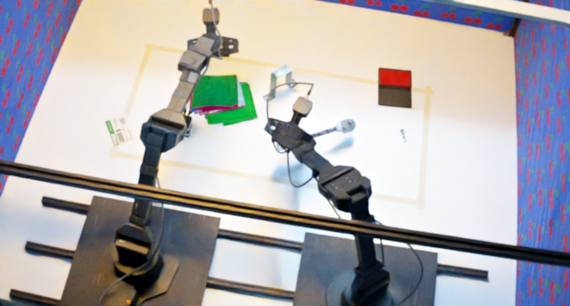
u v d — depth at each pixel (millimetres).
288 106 2333
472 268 2031
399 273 2012
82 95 2332
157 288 1957
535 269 1872
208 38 2067
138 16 2520
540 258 1212
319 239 2061
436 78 2415
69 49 2433
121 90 2347
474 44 2503
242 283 1990
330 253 2039
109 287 1879
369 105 2346
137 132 2263
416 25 2539
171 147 1837
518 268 2032
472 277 2038
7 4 1953
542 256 1214
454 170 2227
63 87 2348
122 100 2326
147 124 1832
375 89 2381
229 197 2153
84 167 2190
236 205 1253
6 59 2014
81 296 1943
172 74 2387
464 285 2025
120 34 2474
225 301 1981
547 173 1911
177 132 1833
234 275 2023
